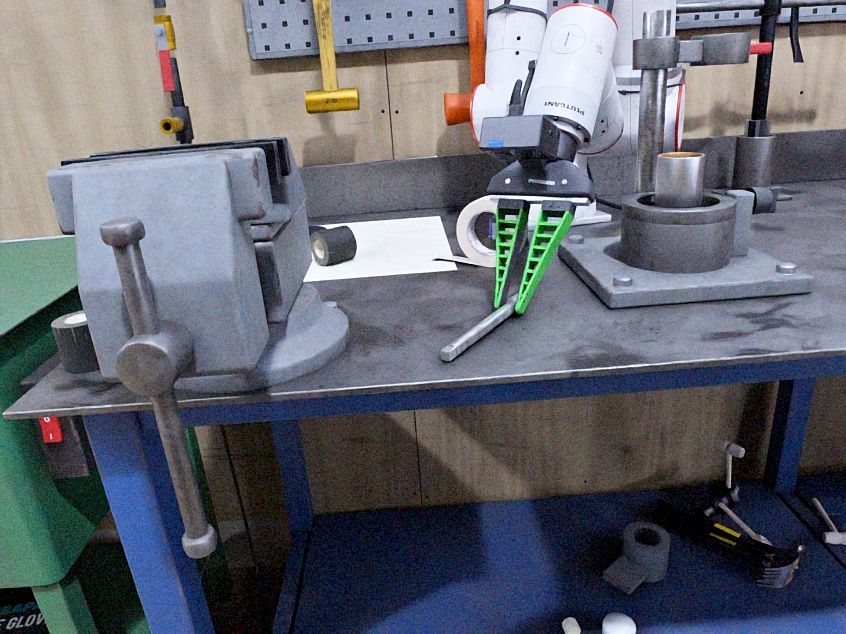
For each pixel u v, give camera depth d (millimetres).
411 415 1406
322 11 1031
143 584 642
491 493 1490
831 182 1178
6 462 708
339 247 852
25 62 1115
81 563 1355
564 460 1462
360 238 1010
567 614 1120
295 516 1377
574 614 1119
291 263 572
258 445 1423
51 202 1209
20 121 1152
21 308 769
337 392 515
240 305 393
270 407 578
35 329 769
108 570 1330
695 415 1428
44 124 1155
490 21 786
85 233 384
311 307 575
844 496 1354
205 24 1102
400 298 716
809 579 1146
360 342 603
